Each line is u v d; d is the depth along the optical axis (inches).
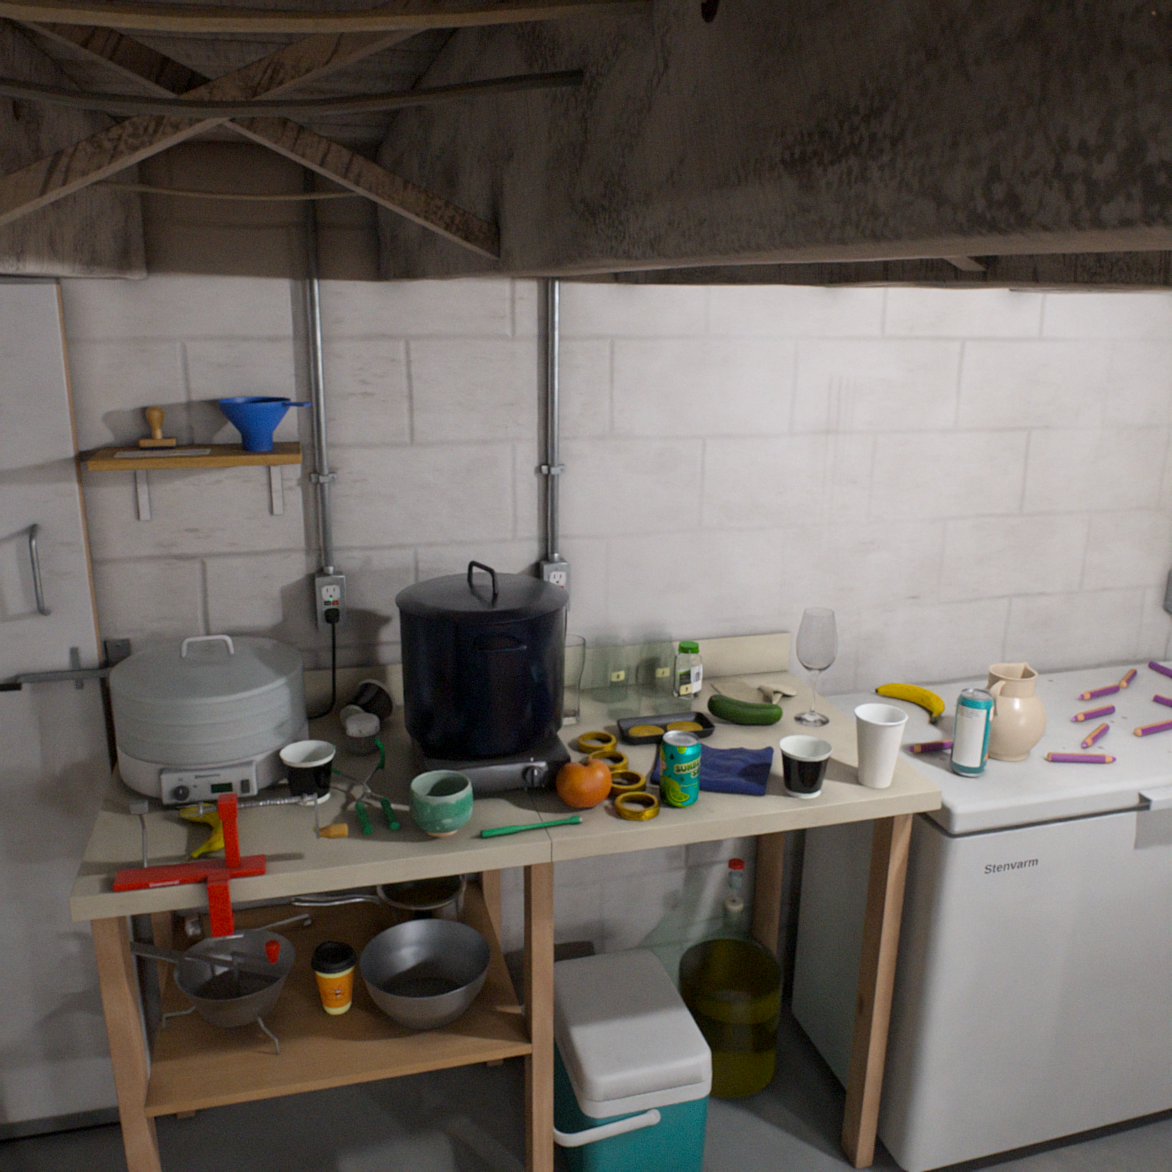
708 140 16.16
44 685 75.36
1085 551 99.95
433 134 46.01
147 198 71.21
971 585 97.44
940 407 91.70
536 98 27.32
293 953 73.39
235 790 67.55
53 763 76.97
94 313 72.20
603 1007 81.63
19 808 77.15
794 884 101.04
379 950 76.45
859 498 91.91
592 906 95.60
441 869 63.01
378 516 81.17
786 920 101.94
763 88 14.03
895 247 11.72
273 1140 84.97
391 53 44.10
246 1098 66.53
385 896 81.56
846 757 76.48
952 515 94.90
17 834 77.61
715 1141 85.57
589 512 85.64
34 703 75.50
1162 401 97.85
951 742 80.59
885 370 89.36
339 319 76.63
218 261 73.45
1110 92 8.43
